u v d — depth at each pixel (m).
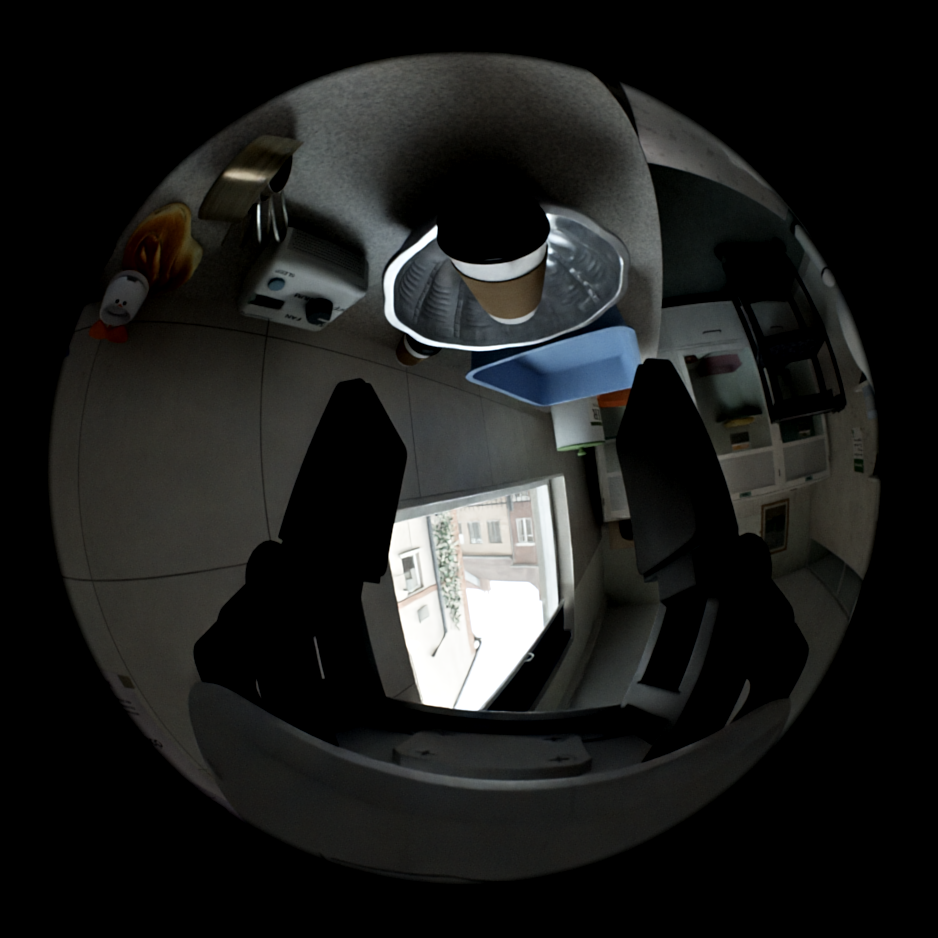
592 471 2.379
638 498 0.059
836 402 0.380
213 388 0.261
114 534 0.120
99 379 0.092
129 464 0.154
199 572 0.220
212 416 0.261
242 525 0.283
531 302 0.184
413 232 0.201
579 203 0.208
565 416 0.924
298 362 0.374
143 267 0.069
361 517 0.060
